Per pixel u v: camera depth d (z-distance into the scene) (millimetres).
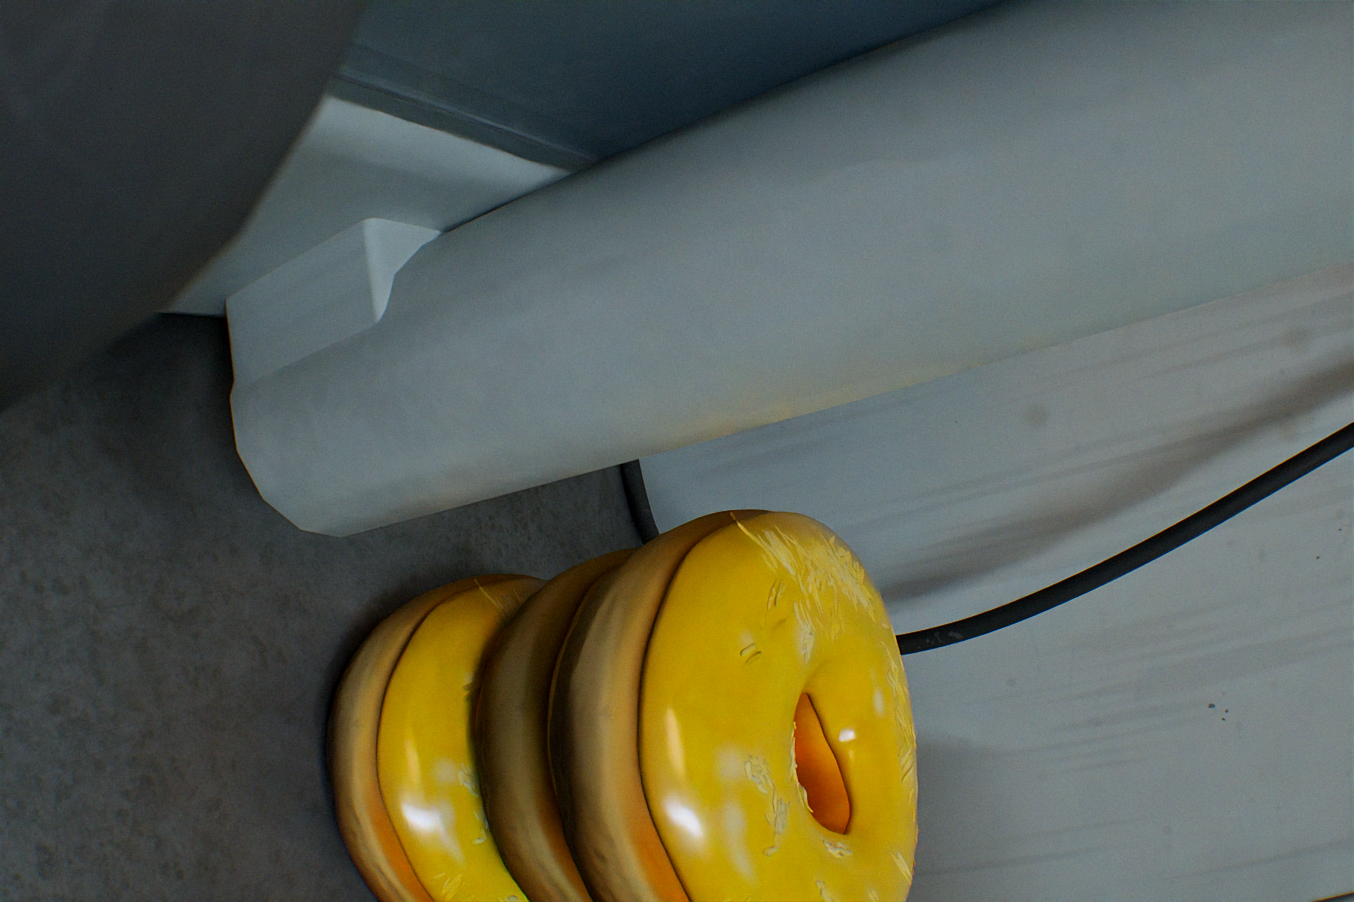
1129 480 273
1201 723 259
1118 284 101
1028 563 288
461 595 203
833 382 121
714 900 132
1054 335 112
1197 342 263
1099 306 104
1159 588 267
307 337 151
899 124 104
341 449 149
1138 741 269
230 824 167
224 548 185
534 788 163
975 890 292
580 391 129
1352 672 236
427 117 126
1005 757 289
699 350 120
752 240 113
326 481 154
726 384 123
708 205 115
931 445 304
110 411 169
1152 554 240
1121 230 96
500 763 167
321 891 180
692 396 126
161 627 168
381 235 145
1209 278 99
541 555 272
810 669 161
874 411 313
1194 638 261
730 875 133
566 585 191
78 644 151
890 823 171
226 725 174
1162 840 262
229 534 187
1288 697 246
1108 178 94
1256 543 253
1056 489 284
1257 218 91
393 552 225
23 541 147
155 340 181
